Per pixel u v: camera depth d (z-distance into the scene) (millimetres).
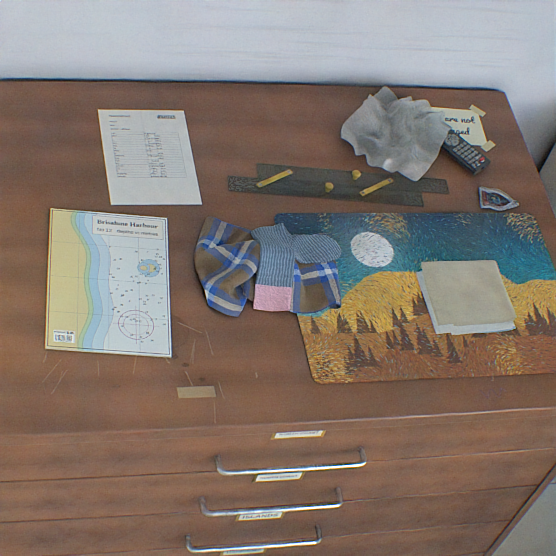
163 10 2498
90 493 2325
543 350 2423
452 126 2739
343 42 2658
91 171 2452
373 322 2377
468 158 2664
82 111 2539
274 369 2272
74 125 2513
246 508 2488
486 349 2395
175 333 2272
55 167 2439
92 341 2220
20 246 2312
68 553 2507
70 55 2545
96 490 2319
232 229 2428
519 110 2928
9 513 2333
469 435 2417
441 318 2406
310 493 2484
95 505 2365
